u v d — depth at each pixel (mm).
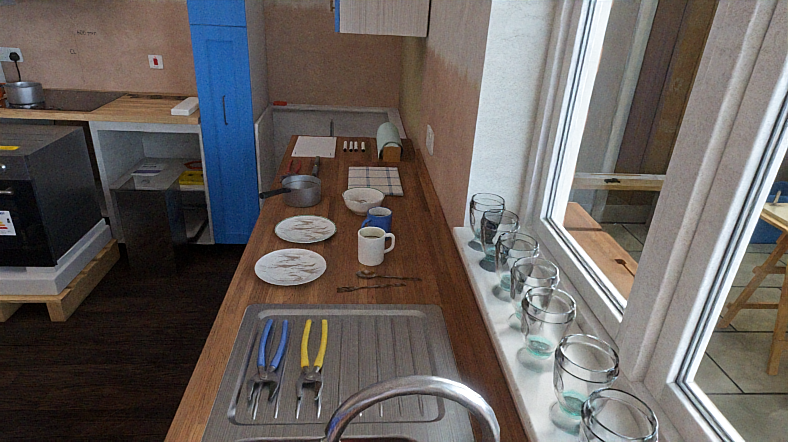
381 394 598
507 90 1225
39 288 2538
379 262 1480
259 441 907
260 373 1042
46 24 3161
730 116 631
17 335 2473
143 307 2727
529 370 871
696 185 670
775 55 571
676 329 733
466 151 1363
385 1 2040
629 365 818
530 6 1146
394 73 3434
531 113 1255
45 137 2587
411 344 1171
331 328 1214
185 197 3686
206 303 2789
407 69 2959
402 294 1351
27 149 2409
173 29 3221
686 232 700
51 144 2519
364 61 3386
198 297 2836
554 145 1193
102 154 2940
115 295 2812
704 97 656
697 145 667
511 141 1283
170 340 2497
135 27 3201
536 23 1163
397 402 1012
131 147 3318
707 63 680
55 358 2345
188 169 3347
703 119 656
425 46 2210
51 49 3224
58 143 2578
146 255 2918
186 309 2730
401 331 1218
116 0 3129
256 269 1394
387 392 597
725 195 642
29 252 2482
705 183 669
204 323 2630
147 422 2042
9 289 2528
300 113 3478
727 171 640
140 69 3312
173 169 3332
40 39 3195
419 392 600
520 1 1140
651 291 762
